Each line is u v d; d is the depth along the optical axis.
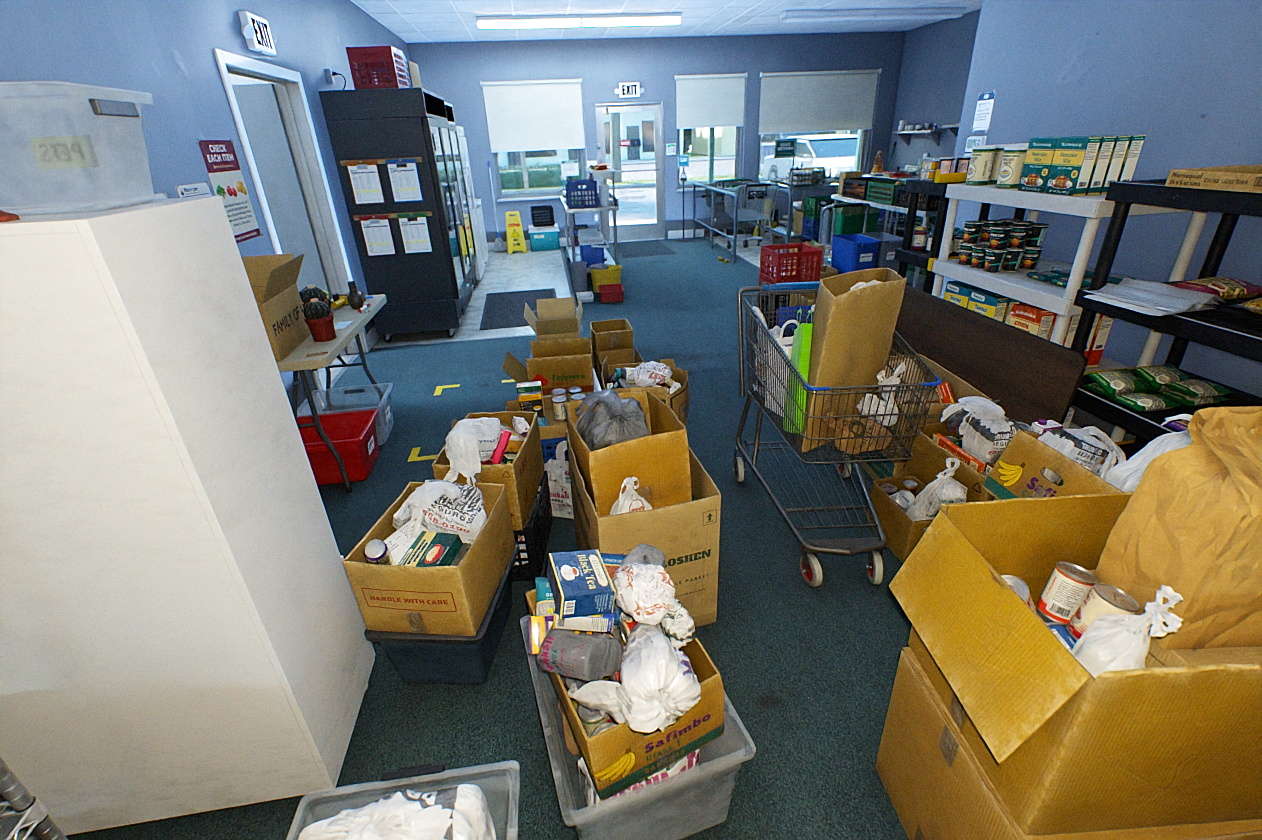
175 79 2.712
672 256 8.416
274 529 1.388
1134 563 1.142
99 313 0.974
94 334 0.987
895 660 1.925
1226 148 2.277
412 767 1.156
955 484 2.190
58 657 1.251
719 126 9.166
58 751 1.362
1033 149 2.527
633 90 8.746
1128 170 2.354
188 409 1.115
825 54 8.977
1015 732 0.934
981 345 2.790
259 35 3.509
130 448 1.080
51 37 2.026
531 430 2.333
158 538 1.167
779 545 2.480
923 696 1.321
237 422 1.278
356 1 5.716
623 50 8.545
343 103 4.382
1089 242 2.298
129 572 1.190
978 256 2.925
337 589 1.710
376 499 2.929
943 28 8.195
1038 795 0.982
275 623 1.348
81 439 1.059
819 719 1.744
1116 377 2.291
